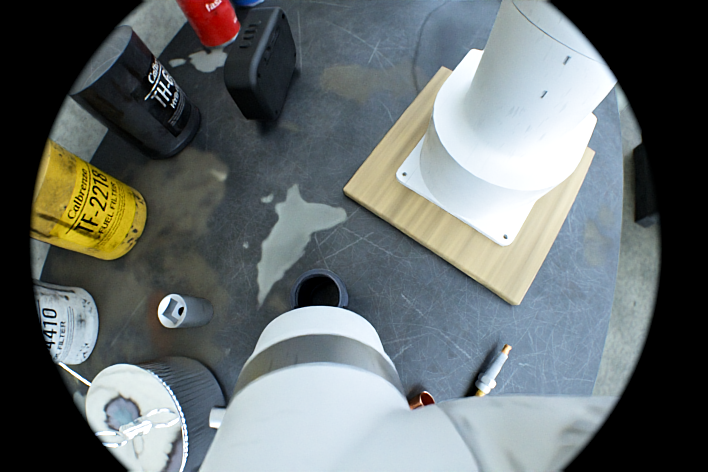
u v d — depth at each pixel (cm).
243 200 30.5
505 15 12.1
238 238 29.4
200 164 32.3
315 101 33.0
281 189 30.4
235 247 29.2
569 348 23.5
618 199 26.4
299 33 36.6
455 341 24.8
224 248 29.3
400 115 31.4
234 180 31.3
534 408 5.5
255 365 10.4
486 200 21.5
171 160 33.0
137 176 33.0
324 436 6.6
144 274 29.4
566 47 10.2
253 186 30.8
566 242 26.0
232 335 26.8
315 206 29.5
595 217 26.3
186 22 40.5
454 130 20.4
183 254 29.6
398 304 26.1
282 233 29.1
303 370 9.1
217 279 28.5
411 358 24.8
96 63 19.7
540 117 14.6
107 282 29.7
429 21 35.1
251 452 6.3
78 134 32.2
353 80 33.3
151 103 26.1
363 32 35.5
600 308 24.0
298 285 22.0
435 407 7.7
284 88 32.1
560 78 11.8
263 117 30.4
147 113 26.5
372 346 11.7
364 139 31.0
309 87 33.7
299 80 34.2
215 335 27.0
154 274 29.3
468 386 23.7
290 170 30.9
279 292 27.5
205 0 30.2
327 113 32.4
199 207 30.8
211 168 32.0
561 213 25.5
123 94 23.1
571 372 22.9
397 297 26.3
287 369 9.2
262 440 6.6
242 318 27.2
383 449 6.1
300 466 5.8
